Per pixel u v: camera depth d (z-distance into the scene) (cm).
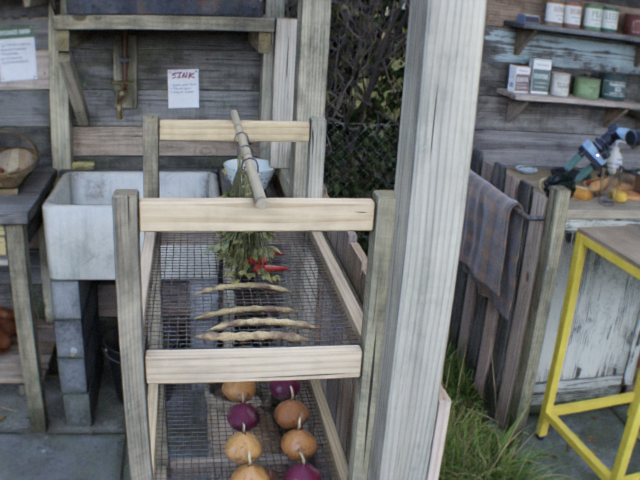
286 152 236.1
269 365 95.8
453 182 84.8
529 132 292.5
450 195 85.3
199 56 265.7
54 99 253.8
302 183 183.3
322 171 143.9
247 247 106.2
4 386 267.2
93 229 223.0
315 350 97.1
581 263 231.9
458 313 303.3
